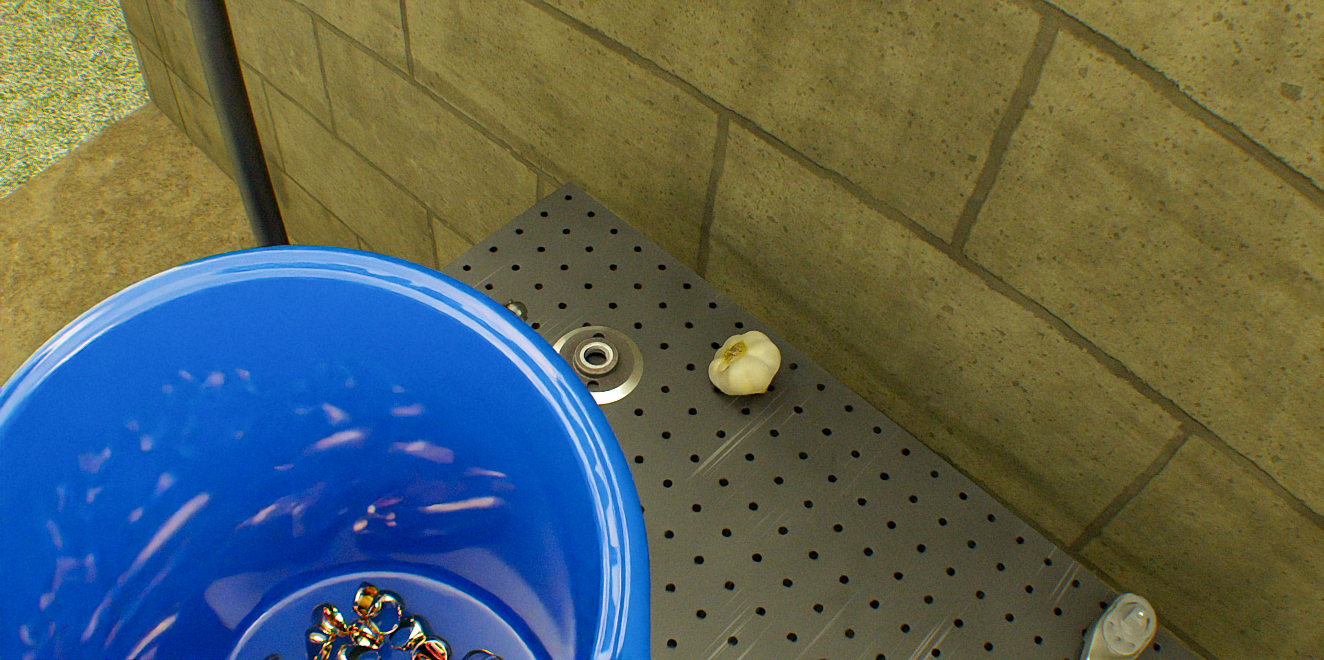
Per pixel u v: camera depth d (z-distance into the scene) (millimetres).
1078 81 505
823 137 674
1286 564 580
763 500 622
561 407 342
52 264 1595
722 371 648
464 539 510
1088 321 602
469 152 1035
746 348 650
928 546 609
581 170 908
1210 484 597
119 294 351
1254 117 437
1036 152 556
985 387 708
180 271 361
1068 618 581
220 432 426
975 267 647
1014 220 599
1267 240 471
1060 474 703
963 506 628
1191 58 445
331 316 389
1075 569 603
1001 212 603
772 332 704
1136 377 597
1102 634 553
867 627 573
